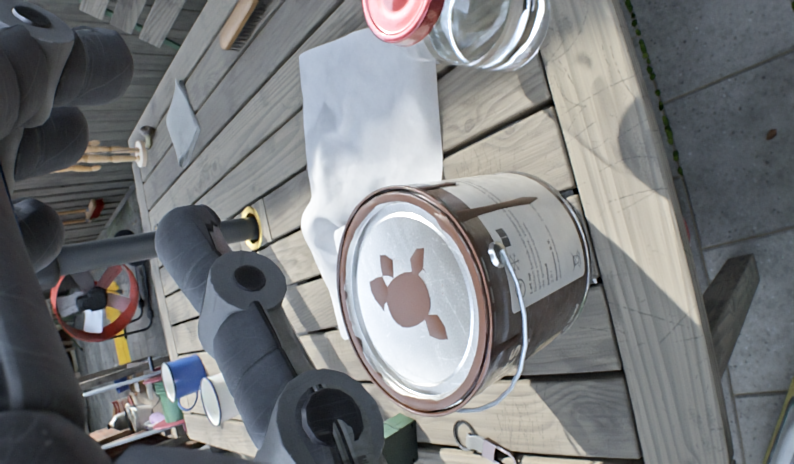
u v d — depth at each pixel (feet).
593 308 1.276
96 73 0.265
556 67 1.262
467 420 1.662
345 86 1.751
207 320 0.343
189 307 3.576
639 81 1.131
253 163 2.545
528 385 1.459
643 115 1.117
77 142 0.317
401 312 1.126
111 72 0.277
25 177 0.291
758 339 2.886
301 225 2.139
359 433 0.282
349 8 1.832
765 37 2.645
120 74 0.285
